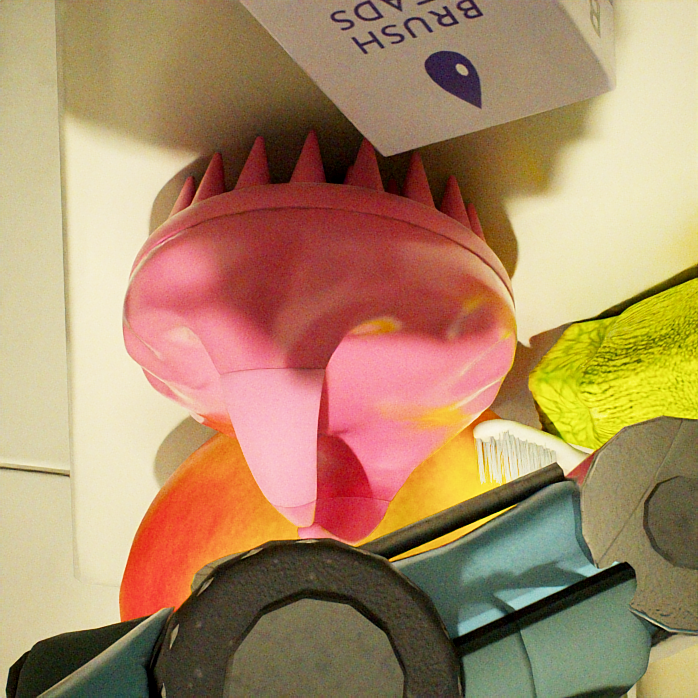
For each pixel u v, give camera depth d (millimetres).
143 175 347
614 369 369
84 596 614
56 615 609
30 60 729
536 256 369
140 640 114
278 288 300
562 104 283
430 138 294
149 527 428
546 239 362
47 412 648
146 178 348
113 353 428
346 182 333
